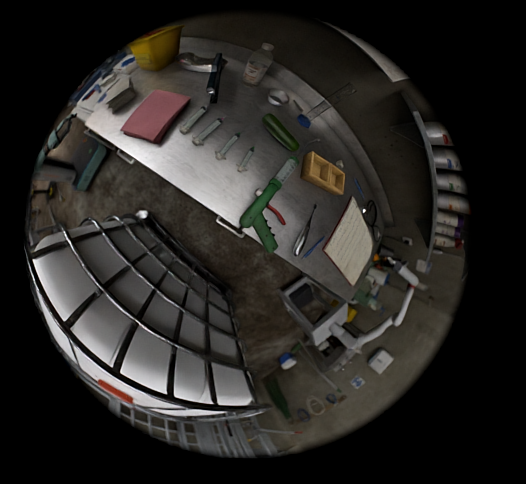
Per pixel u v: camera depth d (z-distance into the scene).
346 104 0.256
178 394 0.180
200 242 1.226
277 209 0.397
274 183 0.345
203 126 0.298
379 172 0.406
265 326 1.626
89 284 0.205
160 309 0.441
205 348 0.449
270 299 1.548
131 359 0.175
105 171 0.805
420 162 0.161
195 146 0.306
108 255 0.366
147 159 0.275
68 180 0.394
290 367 1.837
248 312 1.503
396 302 1.055
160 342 0.310
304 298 1.373
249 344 1.632
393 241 0.669
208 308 0.714
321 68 0.168
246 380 0.379
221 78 0.264
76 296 0.132
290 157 0.356
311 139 0.387
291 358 1.778
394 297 1.133
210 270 1.284
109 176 0.838
